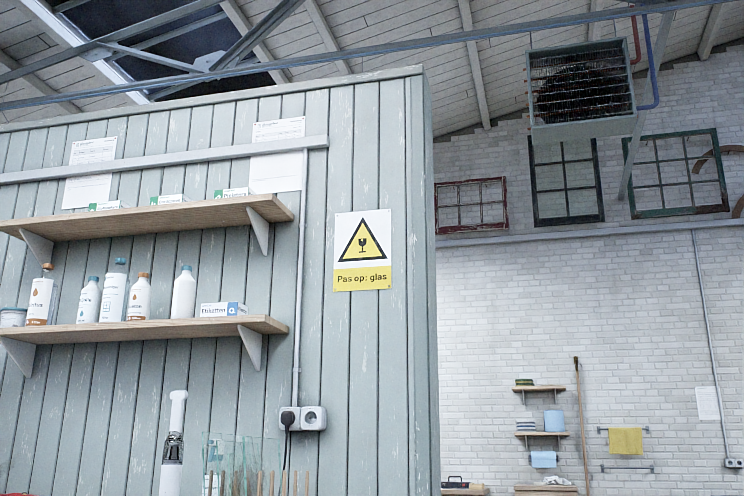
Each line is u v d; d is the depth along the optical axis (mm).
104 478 2168
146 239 2419
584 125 3606
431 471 1904
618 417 6089
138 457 2161
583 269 6589
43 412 2305
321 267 2203
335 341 2110
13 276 2525
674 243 6439
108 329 2112
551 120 3621
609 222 6668
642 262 6461
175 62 4621
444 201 7198
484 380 6502
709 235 6381
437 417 2068
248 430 2093
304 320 2160
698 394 5972
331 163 2318
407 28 5645
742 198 6384
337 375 2073
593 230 6630
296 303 2191
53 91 5380
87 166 2565
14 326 2292
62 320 2405
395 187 2225
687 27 6536
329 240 2226
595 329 6379
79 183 2579
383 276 2133
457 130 7433
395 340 2061
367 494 1938
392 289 2115
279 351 2149
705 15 6413
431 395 1989
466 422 6419
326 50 5685
